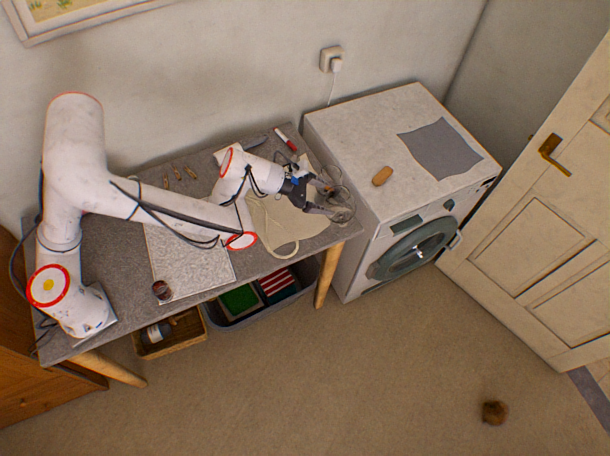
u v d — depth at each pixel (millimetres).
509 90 1565
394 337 1891
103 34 912
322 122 1467
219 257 1147
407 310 1971
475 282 1920
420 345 1875
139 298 1068
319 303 1883
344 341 1870
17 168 1091
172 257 1138
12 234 1291
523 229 1490
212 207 824
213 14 1022
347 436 1637
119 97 1093
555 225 1356
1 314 1004
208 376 1745
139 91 1112
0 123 944
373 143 1422
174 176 1305
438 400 1734
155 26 968
